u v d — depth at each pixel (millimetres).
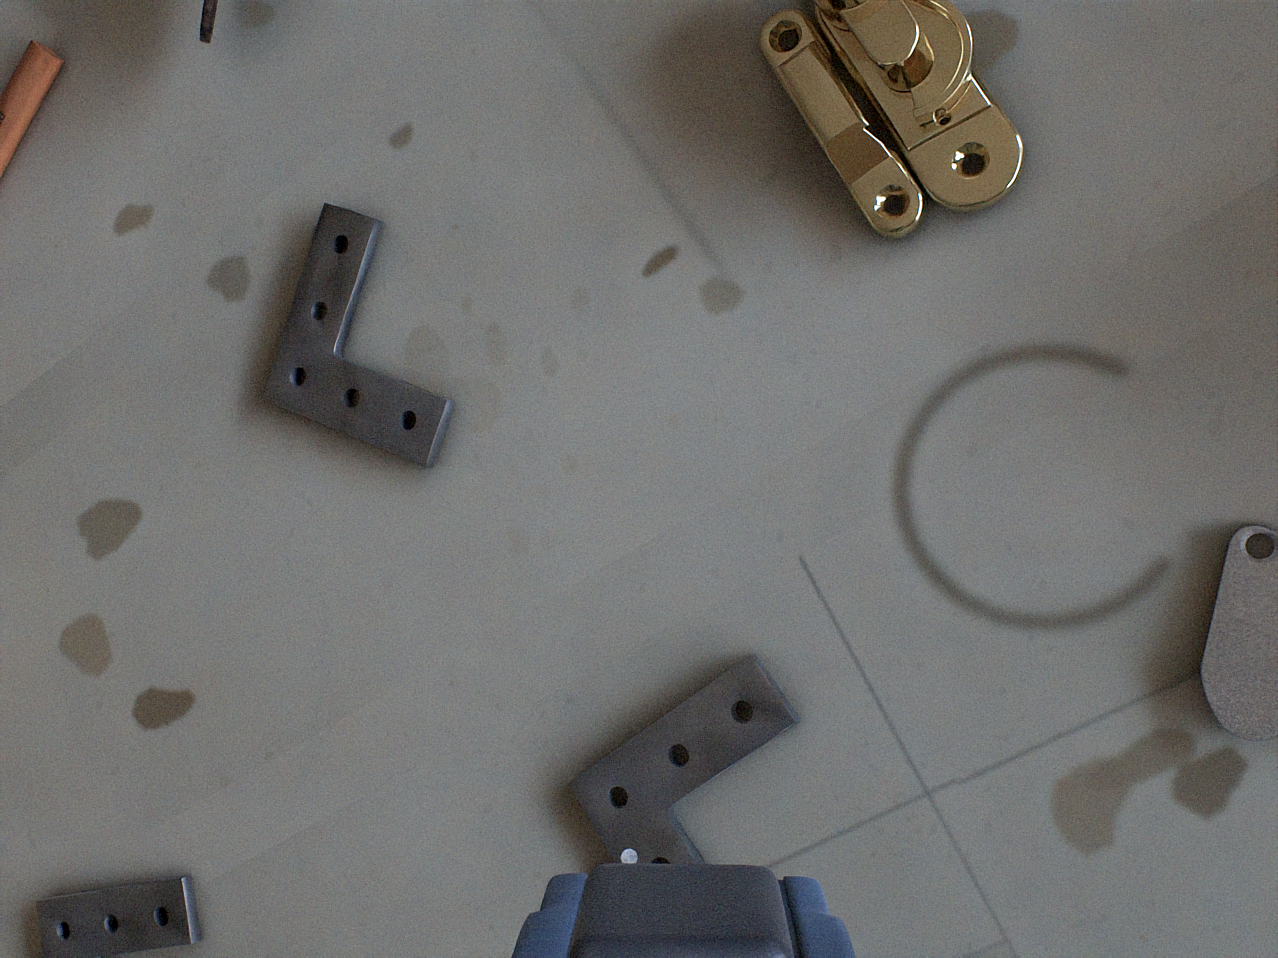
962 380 280
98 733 377
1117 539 266
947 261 284
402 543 338
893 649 283
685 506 305
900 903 279
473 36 339
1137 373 266
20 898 385
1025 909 268
